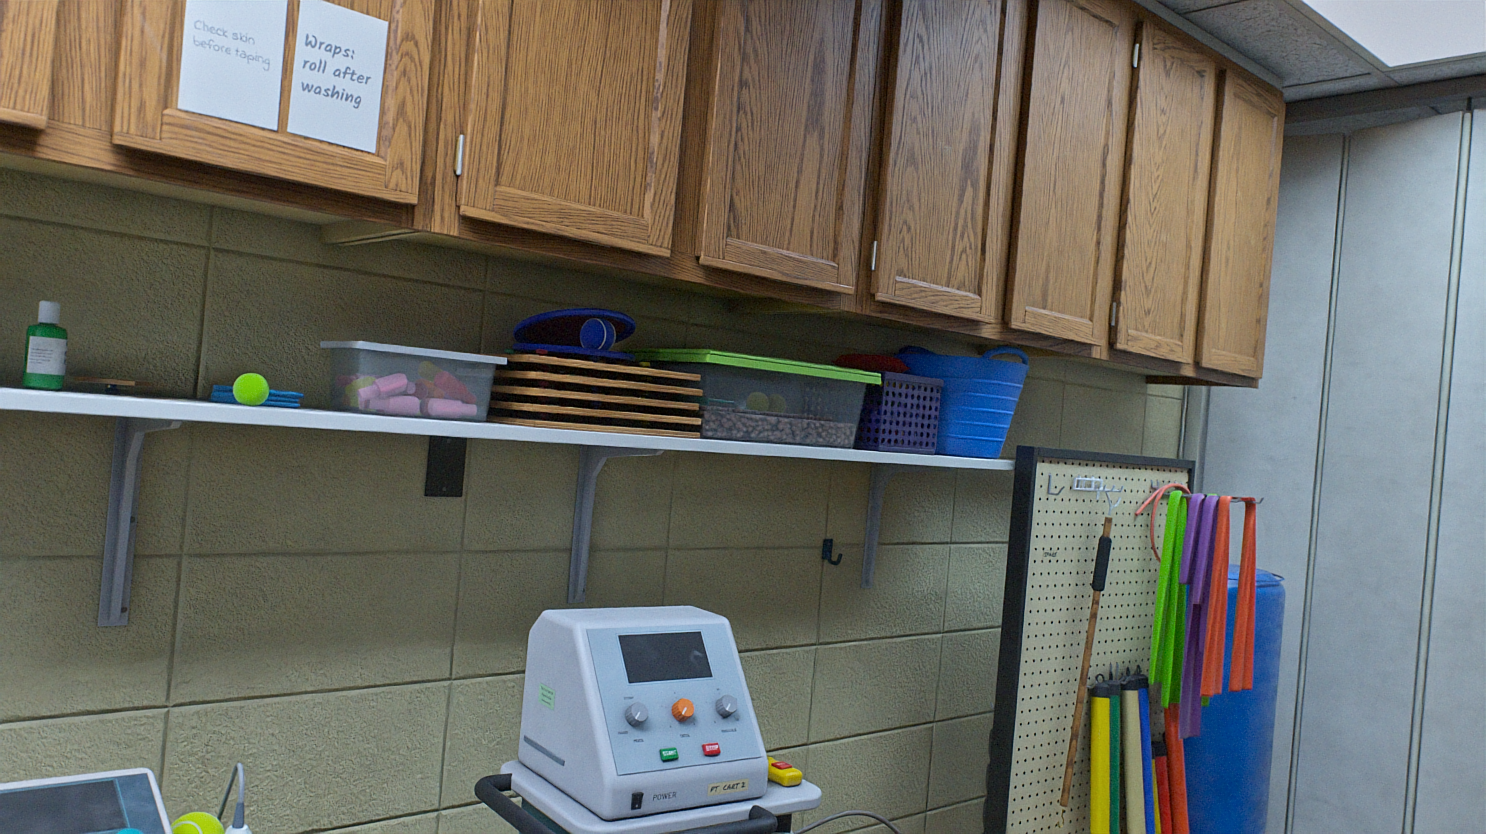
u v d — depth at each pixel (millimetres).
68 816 1170
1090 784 2469
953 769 2640
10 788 1184
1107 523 2391
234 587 1544
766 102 1714
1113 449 3033
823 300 1837
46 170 1335
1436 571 2778
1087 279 2325
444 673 1760
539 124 1457
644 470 1996
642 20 1555
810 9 1764
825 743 2345
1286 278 3128
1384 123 3217
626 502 1974
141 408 1228
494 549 1807
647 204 1573
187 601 1505
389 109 1319
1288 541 3089
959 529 2606
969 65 2033
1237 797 2788
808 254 1790
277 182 1257
